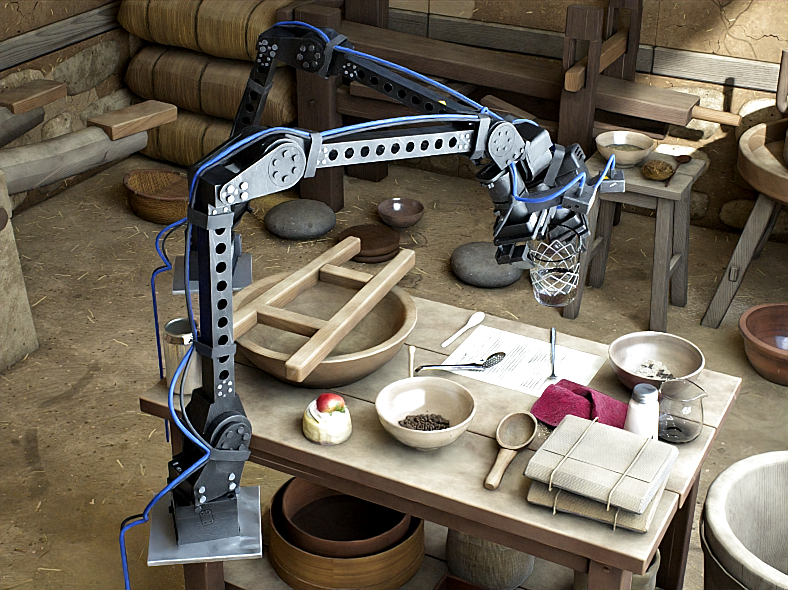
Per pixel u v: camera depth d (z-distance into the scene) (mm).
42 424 3032
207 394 1660
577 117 3570
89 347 3367
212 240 1543
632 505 1702
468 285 3713
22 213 4161
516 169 1852
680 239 3487
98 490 2796
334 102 3994
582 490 1736
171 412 1605
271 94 4115
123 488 2803
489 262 3657
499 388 2083
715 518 1838
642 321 3521
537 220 1887
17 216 4139
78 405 3109
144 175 4263
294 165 1550
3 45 3927
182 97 4281
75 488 2802
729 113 3576
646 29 3927
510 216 1877
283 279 2228
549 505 1768
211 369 1630
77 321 3497
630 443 1818
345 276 2157
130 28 4234
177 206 4019
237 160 1567
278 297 2089
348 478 1900
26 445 2951
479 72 3811
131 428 3019
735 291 3439
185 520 1682
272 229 3960
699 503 2769
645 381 1995
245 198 1517
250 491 1809
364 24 4126
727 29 3805
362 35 4020
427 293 3665
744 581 1762
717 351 3373
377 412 1895
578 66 3509
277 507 2386
